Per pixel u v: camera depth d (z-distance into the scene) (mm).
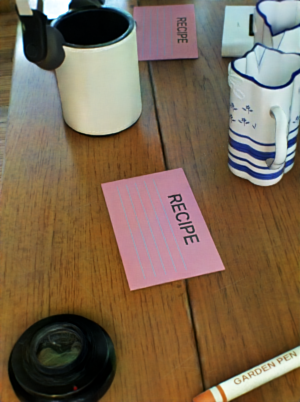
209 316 489
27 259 540
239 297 501
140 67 740
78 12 636
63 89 630
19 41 796
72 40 649
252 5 830
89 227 563
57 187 602
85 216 573
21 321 495
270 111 523
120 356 468
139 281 514
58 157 633
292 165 593
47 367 430
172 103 687
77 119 643
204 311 493
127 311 497
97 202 585
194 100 689
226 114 668
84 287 516
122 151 634
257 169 571
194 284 512
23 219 574
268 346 468
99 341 454
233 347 469
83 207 581
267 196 579
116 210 573
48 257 540
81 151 638
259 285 508
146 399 443
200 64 738
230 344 471
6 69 2142
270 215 562
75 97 624
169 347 472
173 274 517
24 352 444
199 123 660
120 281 518
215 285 510
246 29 757
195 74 724
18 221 572
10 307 505
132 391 448
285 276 513
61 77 621
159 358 466
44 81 730
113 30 648
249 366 457
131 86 631
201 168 610
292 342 469
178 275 516
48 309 502
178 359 464
